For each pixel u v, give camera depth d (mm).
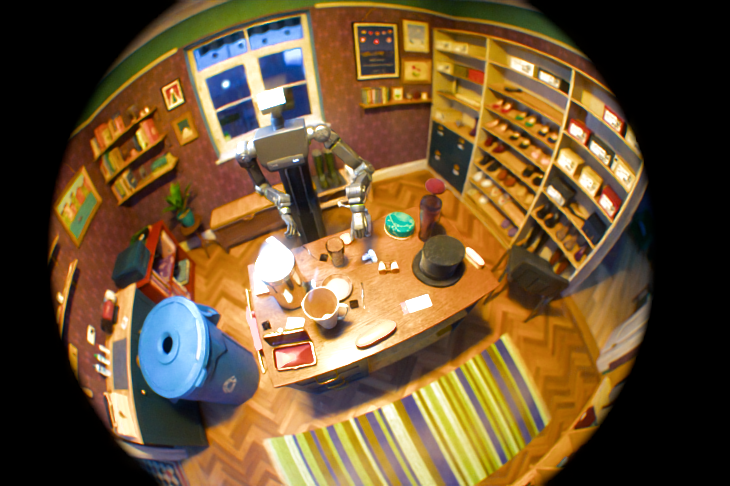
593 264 1262
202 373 899
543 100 1203
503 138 1695
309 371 876
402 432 1297
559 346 1437
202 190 2180
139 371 898
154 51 772
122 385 688
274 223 2508
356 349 927
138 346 1018
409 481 996
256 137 993
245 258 2444
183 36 849
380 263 1156
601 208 889
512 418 1162
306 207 1625
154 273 1507
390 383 1570
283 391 1566
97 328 828
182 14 612
